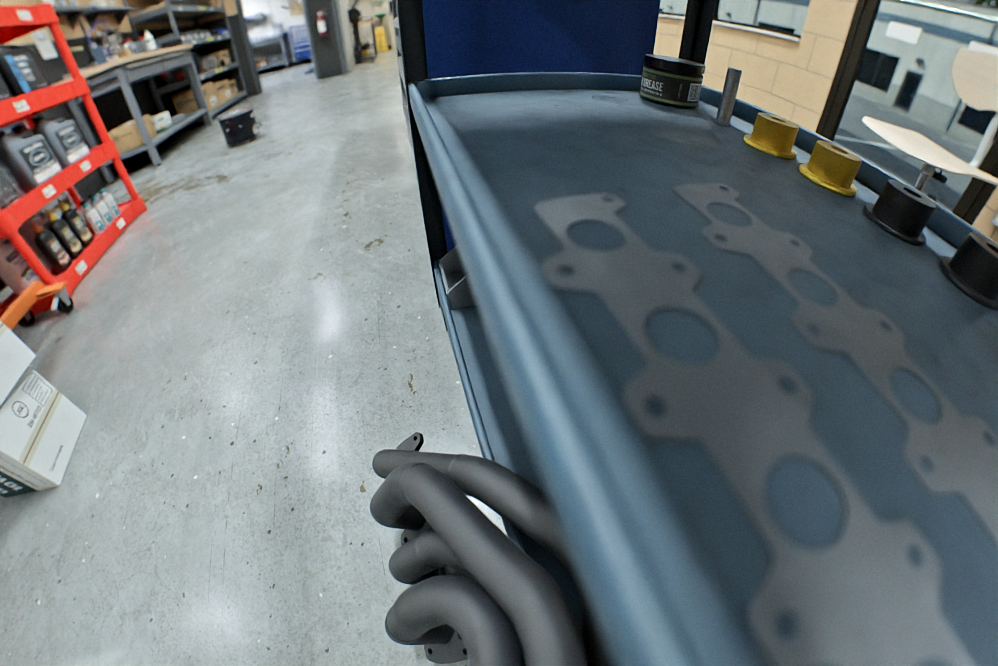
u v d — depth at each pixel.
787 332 0.173
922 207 0.246
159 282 1.048
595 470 0.094
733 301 0.189
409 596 0.306
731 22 1.871
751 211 0.272
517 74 0.546
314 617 0.453
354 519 0.576
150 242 1.266
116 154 1.273
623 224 0.239
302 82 4.540
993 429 0.123
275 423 0.698
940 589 0.079
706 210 0.263
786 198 0.301
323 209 1.366
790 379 0.150
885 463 0.118
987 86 0.653
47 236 0.913
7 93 0.657
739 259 0.219
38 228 0.873
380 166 1.673
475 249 0.165
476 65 0.604
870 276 0.218
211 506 0.553
